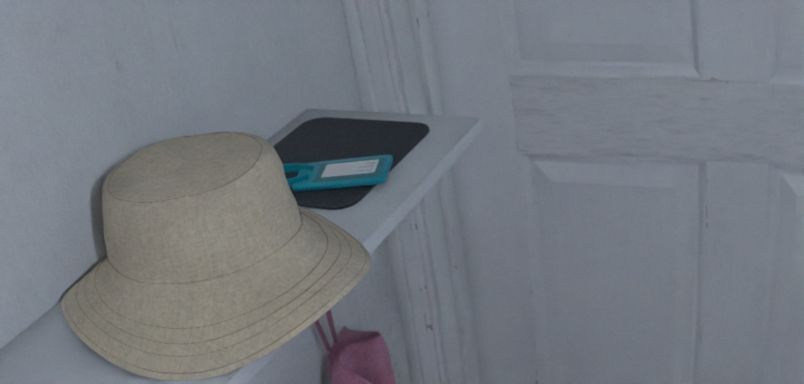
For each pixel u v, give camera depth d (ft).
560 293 4.875
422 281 4.891
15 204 2.991
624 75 4.154
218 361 2.616
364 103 4.578
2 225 2.955
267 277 2.729
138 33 3.369
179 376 2.629
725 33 3.788
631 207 4.436
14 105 2.956
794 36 3.604
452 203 4.879
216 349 2.636
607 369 4.929
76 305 2.916
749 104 3.865
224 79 3.770
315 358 4.459
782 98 3.757
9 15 2.906
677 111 4.083
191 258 2.674
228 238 2.666
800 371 4.263
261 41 3.939
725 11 3.742
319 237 2.927
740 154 3.994
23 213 3.020
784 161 3.877
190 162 2.889
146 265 2.722
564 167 4.556
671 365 4.698
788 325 4.207
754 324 4.314
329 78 4.362
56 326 3.026
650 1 3.927
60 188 3.139
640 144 4.259
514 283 4.991
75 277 3.222
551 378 5.180
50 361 2.847
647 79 4.097
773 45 3.694
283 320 2.633
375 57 4.441
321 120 4.044
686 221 4.317
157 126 3.488
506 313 5.107
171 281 2.717
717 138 4.028
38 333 3.010
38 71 3.022
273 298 2.692
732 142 3.993
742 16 3.706
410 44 4.471
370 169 3.466
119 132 3.337
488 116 4.624
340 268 2.789
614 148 4.342
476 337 5.288
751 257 4.178
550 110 4.433
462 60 4.557
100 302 2.884
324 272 2.767
